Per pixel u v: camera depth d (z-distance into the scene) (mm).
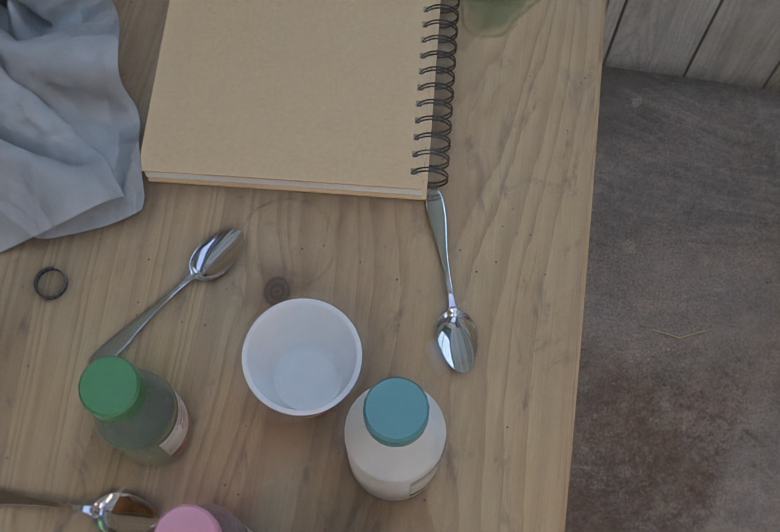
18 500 618
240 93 696
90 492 624
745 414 1536
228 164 678
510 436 637
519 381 649
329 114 690
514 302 667
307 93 696
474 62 726
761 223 1642
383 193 687
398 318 662
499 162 700
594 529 1479
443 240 677
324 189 689
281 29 713
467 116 712
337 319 604
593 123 711
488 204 690
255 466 630
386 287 669
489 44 731
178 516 503
